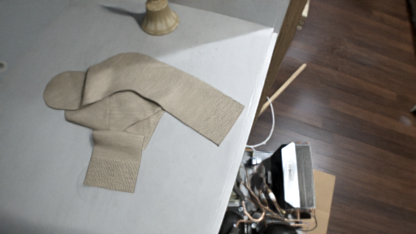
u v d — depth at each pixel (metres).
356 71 1.573
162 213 0.317
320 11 1.841
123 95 0.387
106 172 0.336
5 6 0.372
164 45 0.447
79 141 0.358
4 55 0.400
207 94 0.398
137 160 0.346
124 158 0.346
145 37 0.456
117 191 0.327
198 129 0.370
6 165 0.336
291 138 1.341
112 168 0.339
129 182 0.331
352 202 1.183
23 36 0.426
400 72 1.590
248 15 0.470
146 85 0.400
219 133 0.368
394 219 1.141
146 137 0.362
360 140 1.343
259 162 1.257
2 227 0.296
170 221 0.312
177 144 0.361
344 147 1.322
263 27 0.475
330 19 1.802
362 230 1.119
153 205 0.321
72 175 0.334
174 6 0.498
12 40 0.406
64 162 0.342
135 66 0.421
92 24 0.473
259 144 1.312
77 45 0.447
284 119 1.393
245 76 0.419
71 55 0.435
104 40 0.452
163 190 0.330
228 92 0.403
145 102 0.386
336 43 1.684
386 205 1.174
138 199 0.324
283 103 1.441
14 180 0.326
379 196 1.196
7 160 0.340
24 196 0.317
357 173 1.254
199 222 0.313
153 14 0.427
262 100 0.836
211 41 0.453
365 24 1.802
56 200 0.317
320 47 1.657
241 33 0.465
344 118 1.406
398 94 1.501
